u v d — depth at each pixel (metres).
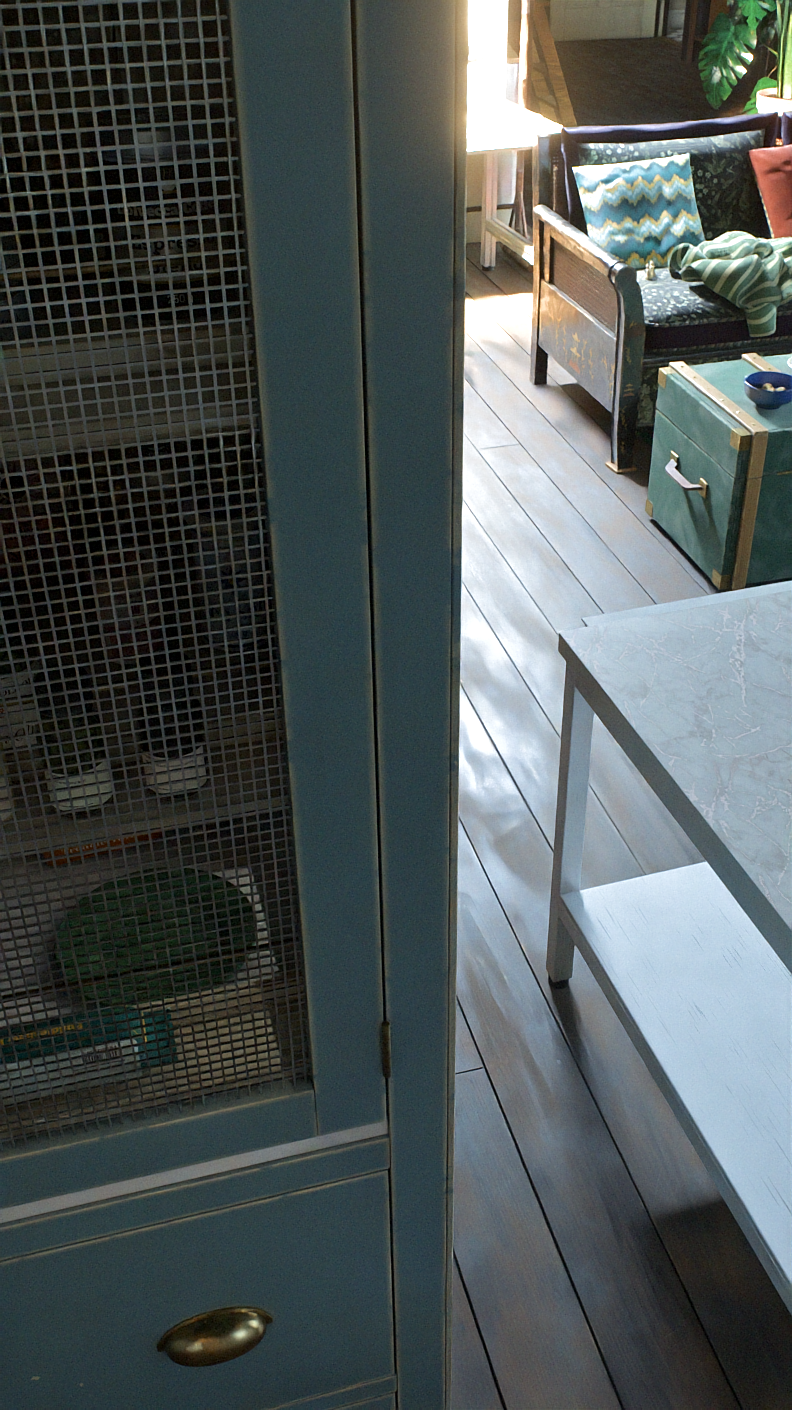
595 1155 2.079
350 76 0.648
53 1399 1.184
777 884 1.528
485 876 2.615
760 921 1.556
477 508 3.946
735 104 8.818
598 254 3.935
